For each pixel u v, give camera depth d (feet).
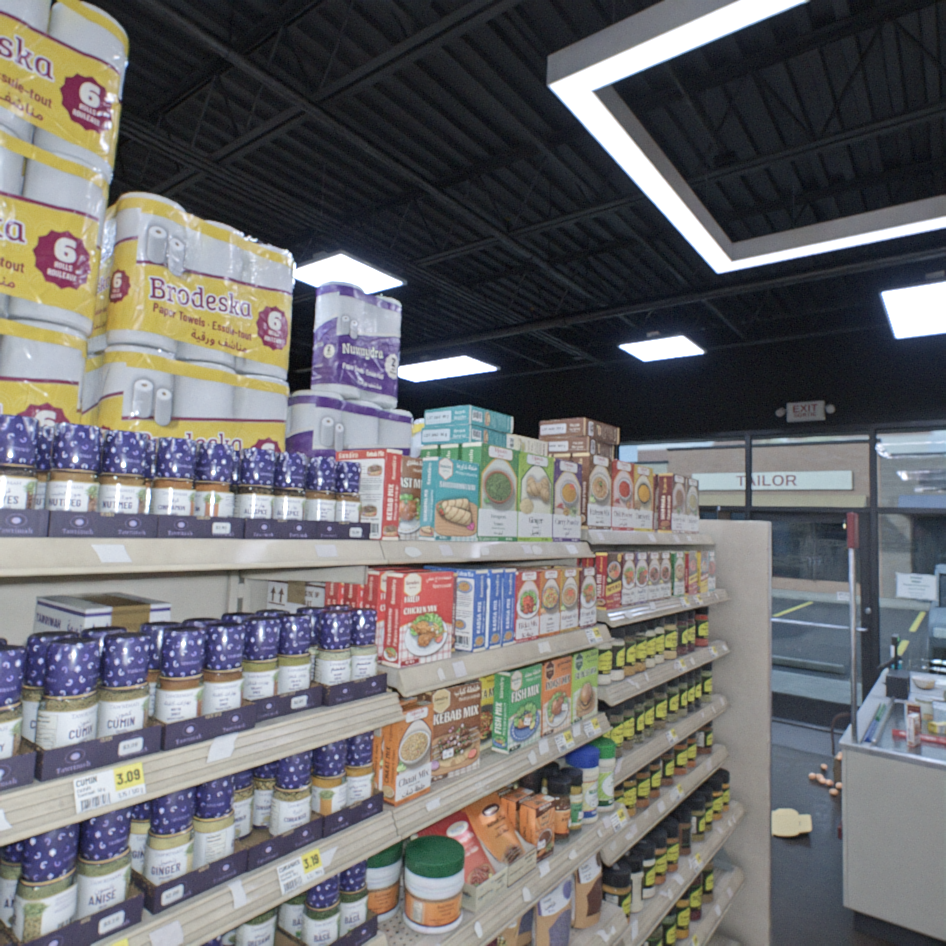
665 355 19.625
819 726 20.874
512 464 4.094
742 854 6.768
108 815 2.007
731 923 6.771
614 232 16.903
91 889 1.971
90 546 2.077
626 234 16.720
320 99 9.114
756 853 6.689
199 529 2.420
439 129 12.795
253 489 2.636
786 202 14.698
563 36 10.095
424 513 3.534
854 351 21.102
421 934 2.975
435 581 3.234
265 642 2.512
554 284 20.435
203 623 2.433
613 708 4.891
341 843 2.662
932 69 10.490
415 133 12.957
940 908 9.400
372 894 3.052
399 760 2.983
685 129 12.493
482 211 15.802
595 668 4.607
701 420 23.950
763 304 21.514
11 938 1.830
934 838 9.515
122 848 2.039
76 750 1.907
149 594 3.387
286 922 2.748
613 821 4.292
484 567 3.805
